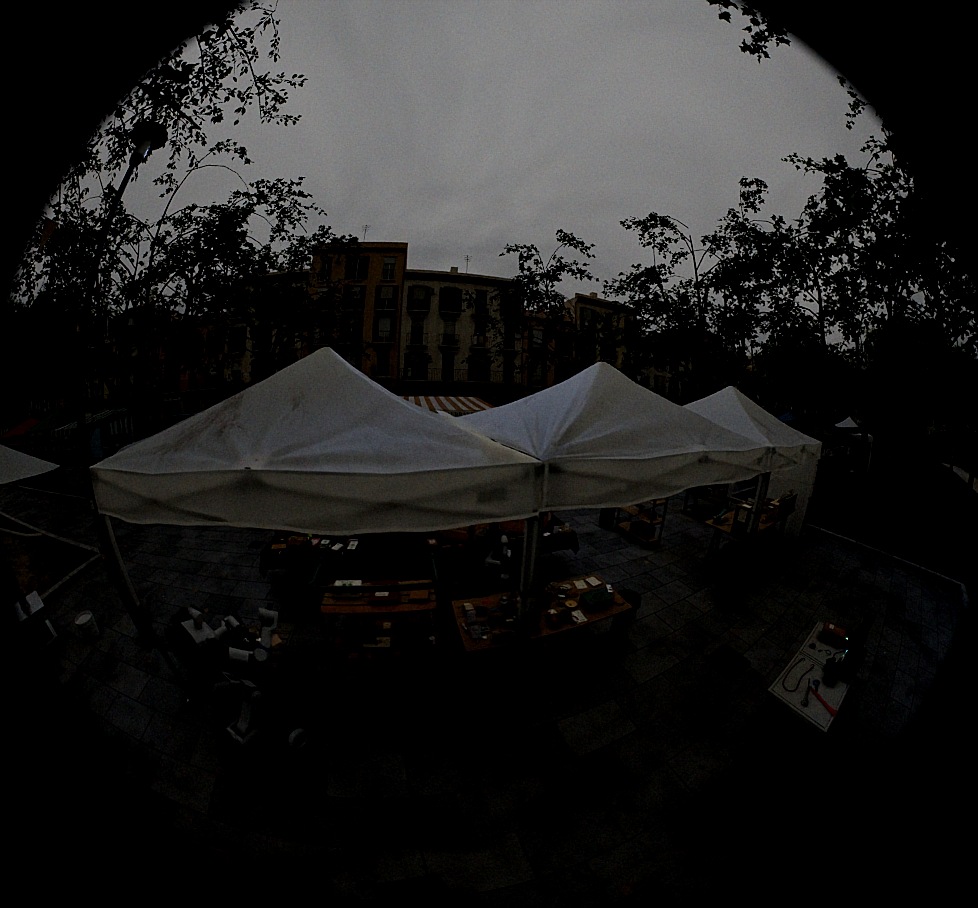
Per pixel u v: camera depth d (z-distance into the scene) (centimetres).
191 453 115.7
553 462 162.9
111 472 79.3
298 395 188.6
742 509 302.7
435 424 180.0
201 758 59.7
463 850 61.6
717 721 130.6
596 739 147.5
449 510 144.6
